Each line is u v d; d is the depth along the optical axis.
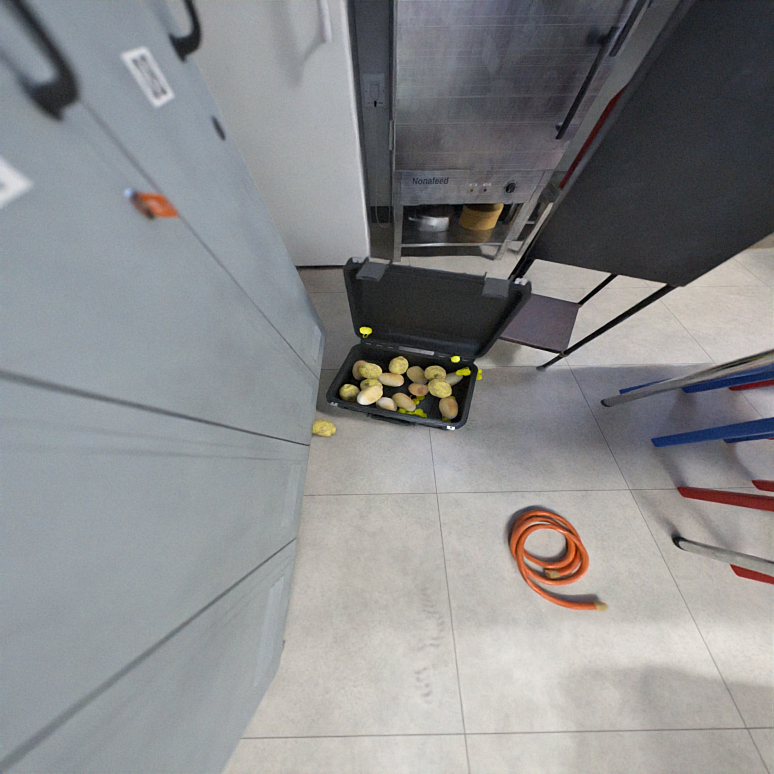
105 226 0.198
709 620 0.553
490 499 0.683
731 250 0.393
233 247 0.366
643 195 0.369
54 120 0.169
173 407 0.256
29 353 0.154
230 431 0.347
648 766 0.453
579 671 0.514
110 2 0.207
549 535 0.638
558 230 0.452
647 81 0.280
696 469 0.720
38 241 0.160
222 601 0.321
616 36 0.572
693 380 0.581
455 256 1.265
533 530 0.621
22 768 0.146
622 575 0.595
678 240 0.405
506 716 0.484
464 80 0.634
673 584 0.586
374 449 0.756
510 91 0.654
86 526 0.180
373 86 0.890
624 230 0.418
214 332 0.320
